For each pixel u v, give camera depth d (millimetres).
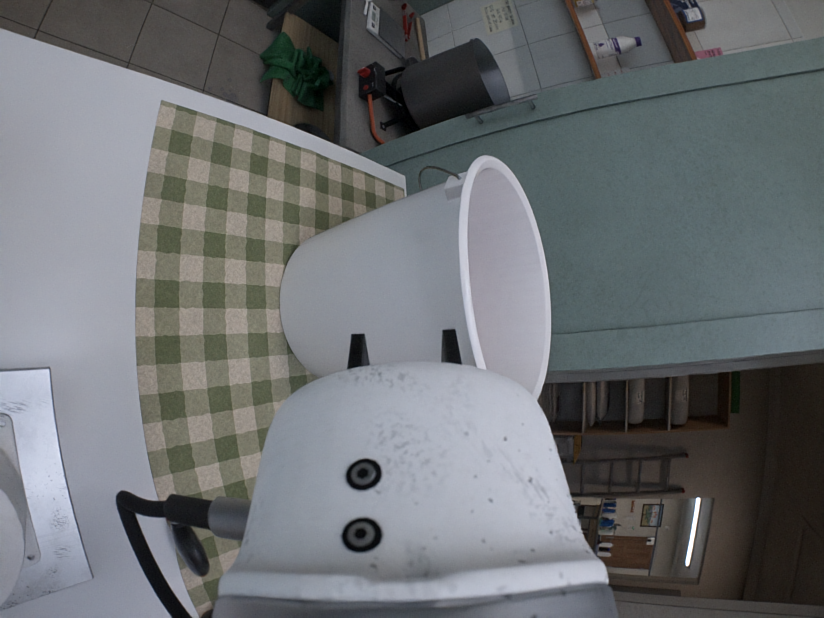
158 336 309
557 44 1145
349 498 56
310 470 63
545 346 463
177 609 65
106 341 264
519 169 724
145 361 293
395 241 333
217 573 304
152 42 955
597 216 630
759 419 2037
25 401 184
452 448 64
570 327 653
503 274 515
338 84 1043
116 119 271
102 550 216
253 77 1371
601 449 2862
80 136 241
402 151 892
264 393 408
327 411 74
